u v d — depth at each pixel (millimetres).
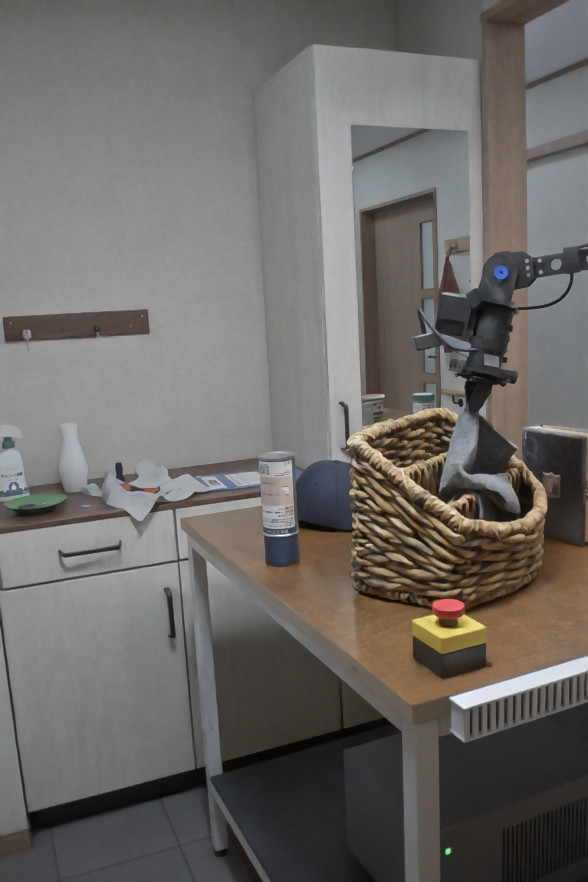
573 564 1330
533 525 1217
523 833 1365
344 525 1594
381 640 1069
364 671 994
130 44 2228
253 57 2371
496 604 1174
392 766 1477
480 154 2198
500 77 2155
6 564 1855
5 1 2087
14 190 2166
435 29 2345
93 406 2334
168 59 2275
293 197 2184
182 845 1946
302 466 2348
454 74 2132
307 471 1652
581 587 1222
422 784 925
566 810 1402
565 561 1348
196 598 1776
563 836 1408
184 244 2371
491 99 2153
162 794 2159
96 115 2221
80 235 2251
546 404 4030
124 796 2116
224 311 2449
